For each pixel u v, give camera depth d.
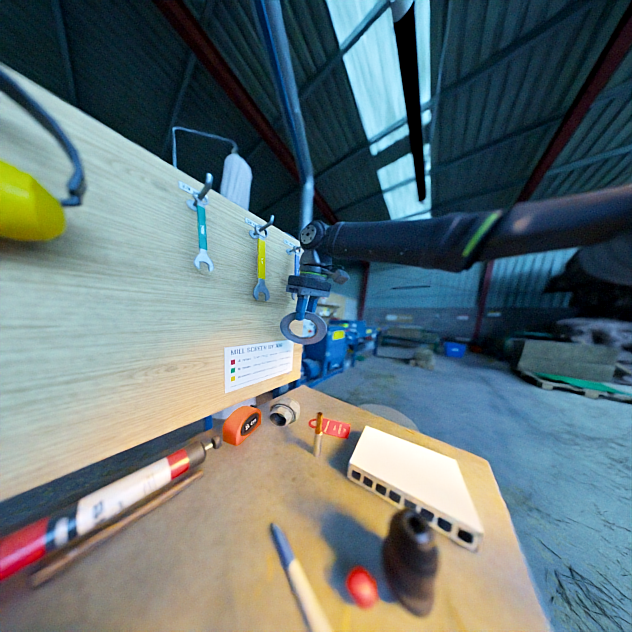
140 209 0.227
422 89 2.585
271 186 4.709
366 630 0.129
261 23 0.782
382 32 2.152
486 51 2.192
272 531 0.186
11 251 0.164
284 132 3.380
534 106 2.611
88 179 0.192
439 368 3.025
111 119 3.561
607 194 0.117
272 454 0.288
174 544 0.172
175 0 2.052
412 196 4.480
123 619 0.129
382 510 0.211
